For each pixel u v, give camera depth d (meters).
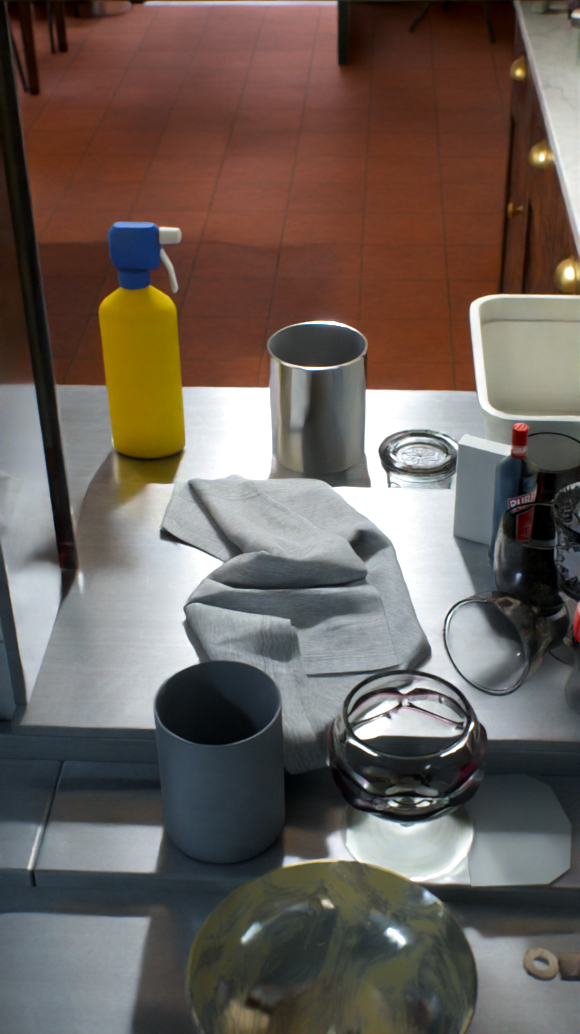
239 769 1.067
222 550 1.397
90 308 3.952
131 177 4.773
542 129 2.696
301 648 1.268
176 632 1.296
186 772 1.072
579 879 1.105
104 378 3.617
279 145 5.005
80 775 1.208
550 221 2.537
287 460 1.609
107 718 1.202
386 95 5.441
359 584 1.339
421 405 1.734
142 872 1.119
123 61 5.859
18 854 1.136
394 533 1.420
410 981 1.041
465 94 5.435
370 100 5.395
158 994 1.045
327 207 4.528
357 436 1.602
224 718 1.165
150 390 1.586
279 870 1.062
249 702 1.147
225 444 1.666
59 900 1.119
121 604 1.332
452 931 1.022
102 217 4.491
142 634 1.295
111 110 5.348
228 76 5.669
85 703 1.218
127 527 1.437
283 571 1.311
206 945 1.022
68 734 1.199
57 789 1.195
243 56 5.889
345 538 1.380
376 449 1.651
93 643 1.285
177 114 5.298
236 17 6.380
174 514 1.439
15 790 1.195
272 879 1.062
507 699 1.214
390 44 5.996
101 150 4.993
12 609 1.158
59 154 4.967
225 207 4.542
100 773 1.210
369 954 1.063
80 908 1.112
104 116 5.293
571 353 1.689
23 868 1.124
